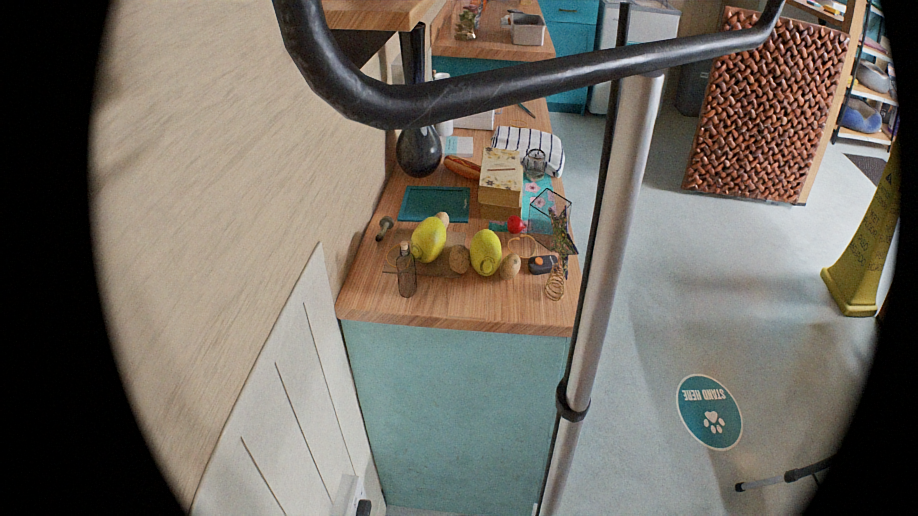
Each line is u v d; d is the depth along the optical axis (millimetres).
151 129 295
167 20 304
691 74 3406
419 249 768
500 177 931
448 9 2002
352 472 815
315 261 628
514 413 856
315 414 634
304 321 597
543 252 863
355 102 99
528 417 862
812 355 1532
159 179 307
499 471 976
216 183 389
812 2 2314
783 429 1282
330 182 694
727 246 2126
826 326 1655
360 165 847
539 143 1232
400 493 1064
